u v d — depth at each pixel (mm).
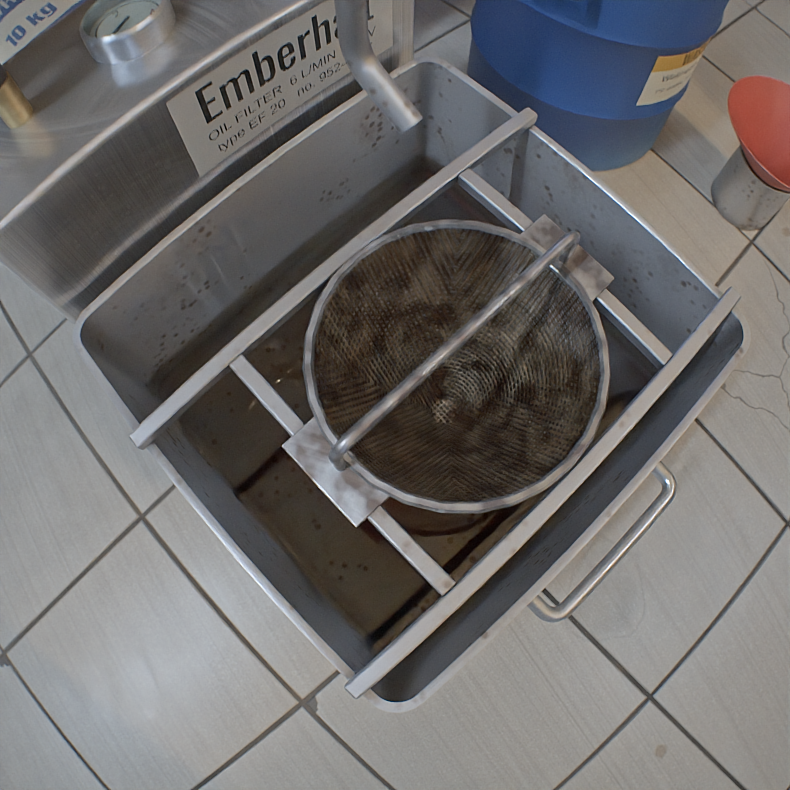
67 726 659
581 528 412
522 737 664
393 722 671
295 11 369
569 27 591
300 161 498
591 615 702
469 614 479
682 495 738
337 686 683
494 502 383
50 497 738
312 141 487
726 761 644
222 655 691
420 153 630
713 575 711
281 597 387
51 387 778
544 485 386
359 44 325
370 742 665
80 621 697
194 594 710
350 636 469
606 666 685
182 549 723
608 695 675
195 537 727
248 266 565
